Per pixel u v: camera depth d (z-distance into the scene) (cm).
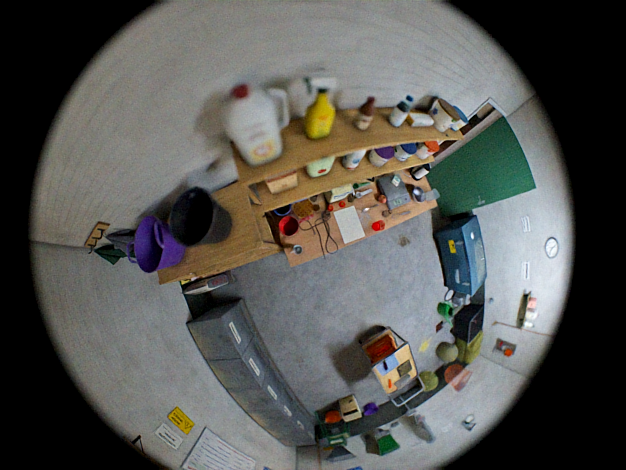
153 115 25.1
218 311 168.4
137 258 59.2
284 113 40.2
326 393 195.8
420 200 139.0
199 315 169.5
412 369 134.8
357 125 54.5
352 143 55.5
